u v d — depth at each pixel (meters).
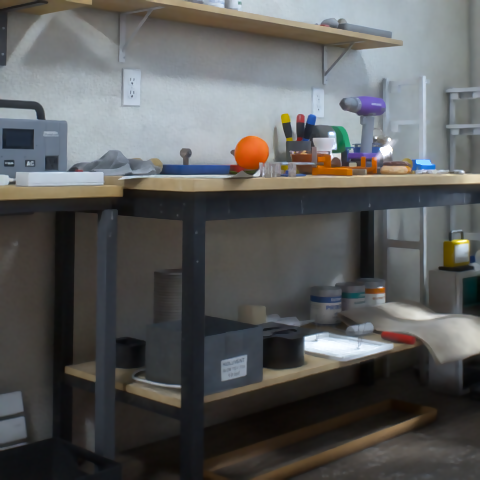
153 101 2.726
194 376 2.019
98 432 2.099
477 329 2.936
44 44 2.451
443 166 3.915
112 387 2.110
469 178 2.898
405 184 2.628
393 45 3.337
